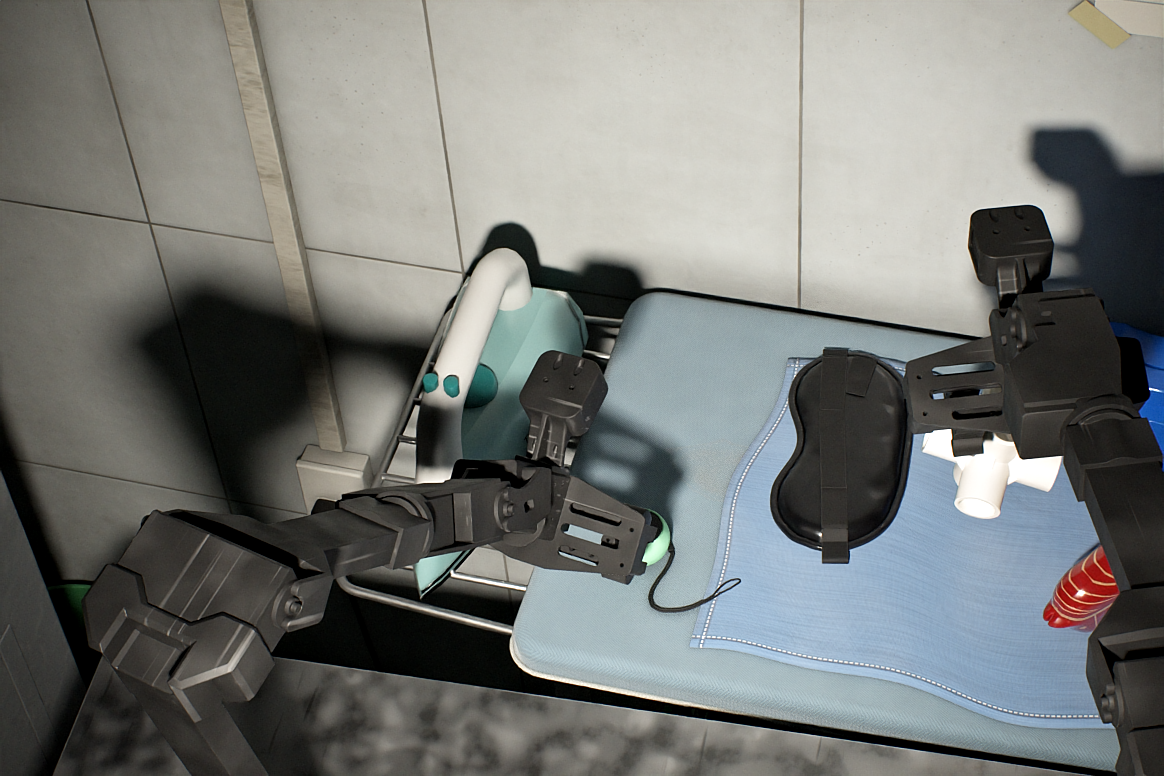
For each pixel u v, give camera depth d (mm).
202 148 2032
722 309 1952
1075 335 1339
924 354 1903
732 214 1910
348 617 2533
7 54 2012
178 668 1184
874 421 1841
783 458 1838
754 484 1823
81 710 1709
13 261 2228
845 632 1725
